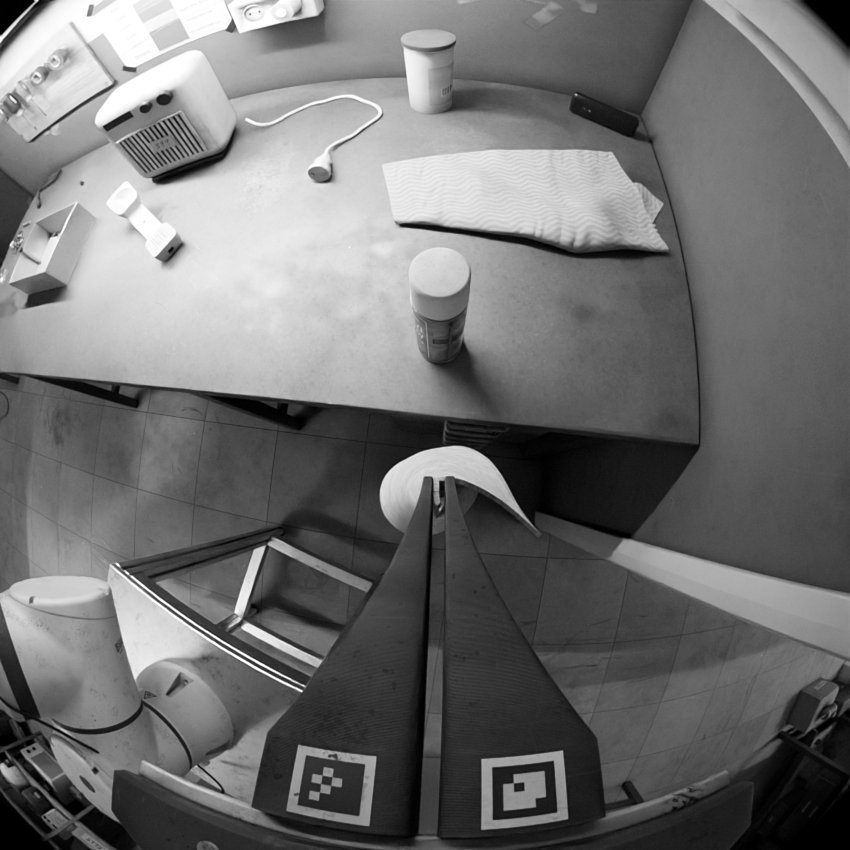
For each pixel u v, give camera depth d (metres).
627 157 0.503
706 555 0.374
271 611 1.228
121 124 0.362
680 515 0.454
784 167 0.209
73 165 0.614
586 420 0.440
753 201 0.284
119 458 1.345
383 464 1.293
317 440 1.315
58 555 1.289
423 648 0.089
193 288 0.496
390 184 0.502
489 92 0.537
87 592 0.291
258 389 0.465
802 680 0.977
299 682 0.470
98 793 0.160
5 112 0.256
